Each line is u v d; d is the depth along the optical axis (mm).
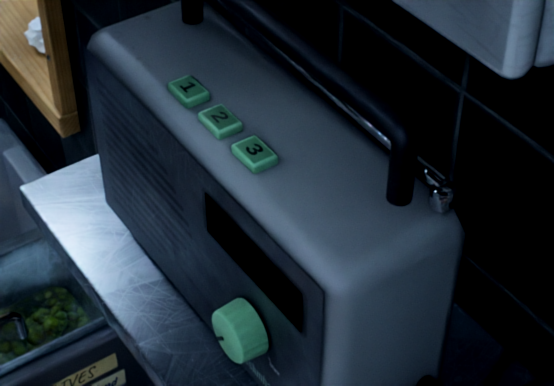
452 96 520
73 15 969
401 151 434
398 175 443
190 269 556
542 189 488
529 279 525
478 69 494
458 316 585
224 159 481
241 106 509
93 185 668
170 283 604
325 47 606
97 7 905
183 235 544
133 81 530
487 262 552
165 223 561
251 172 472
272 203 458
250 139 482
